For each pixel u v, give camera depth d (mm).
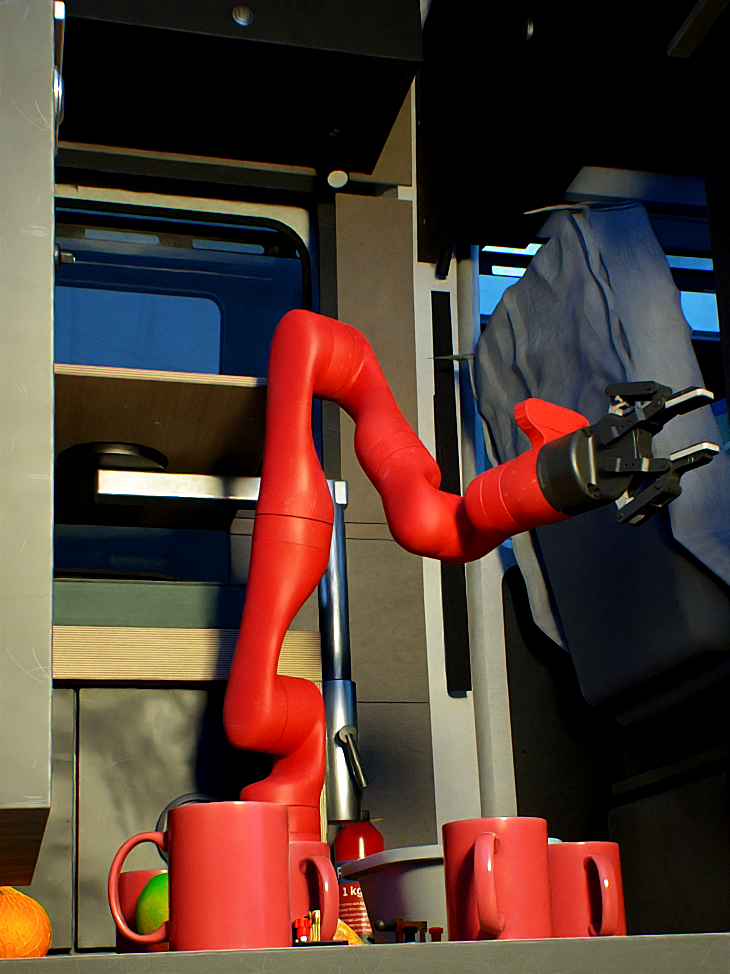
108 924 1756
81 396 1750
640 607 2200
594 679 2399
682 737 2226
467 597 2745
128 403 1775
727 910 2021
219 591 1897
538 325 2318
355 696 1954
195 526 2240
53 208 760
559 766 2651
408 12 2395
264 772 1848
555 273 2230
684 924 2146
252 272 3623
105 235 7749
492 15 2323
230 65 2389
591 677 2409
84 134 2558
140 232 3943
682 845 2156
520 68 2191
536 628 2707
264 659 1618
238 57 2370
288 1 2342
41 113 771
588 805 2645
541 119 2306
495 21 2308
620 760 2683
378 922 1222
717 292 1465
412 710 2558
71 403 1769
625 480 1300
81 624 1842
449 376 2715
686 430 2075
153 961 790
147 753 1817
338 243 2688
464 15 2467
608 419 1323
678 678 2242
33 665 701
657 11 2069
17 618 704
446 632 2598
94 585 1858
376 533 2615
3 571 708
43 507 721
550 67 2179
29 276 748
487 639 2688
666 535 2093
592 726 2688
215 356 3502
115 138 2573
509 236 2653
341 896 2352
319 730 1651
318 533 1638
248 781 1840
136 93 2451
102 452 1893
